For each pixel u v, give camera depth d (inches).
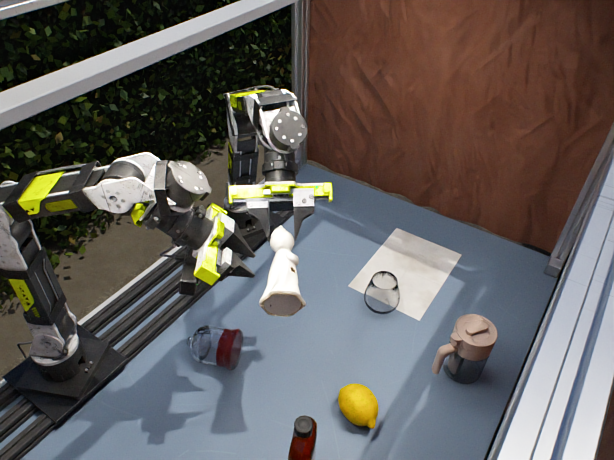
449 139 56.89
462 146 55.80
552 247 57.01
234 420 41.53
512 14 45.91
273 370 45.19
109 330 46.76
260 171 130.40
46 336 38.25
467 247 58.01
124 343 45.69
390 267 55.32
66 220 106.70
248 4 26.33
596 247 13.38
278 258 34.19
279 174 34.80
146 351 46.50
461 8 48.08
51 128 95.55
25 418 40.95
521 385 10.46
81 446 39.67
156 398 42.92
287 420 41.60
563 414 10.11
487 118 52.67
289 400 42.98
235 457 39.21
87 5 86.74
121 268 103.06
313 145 69.47
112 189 28.27
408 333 48.56
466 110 53.42
